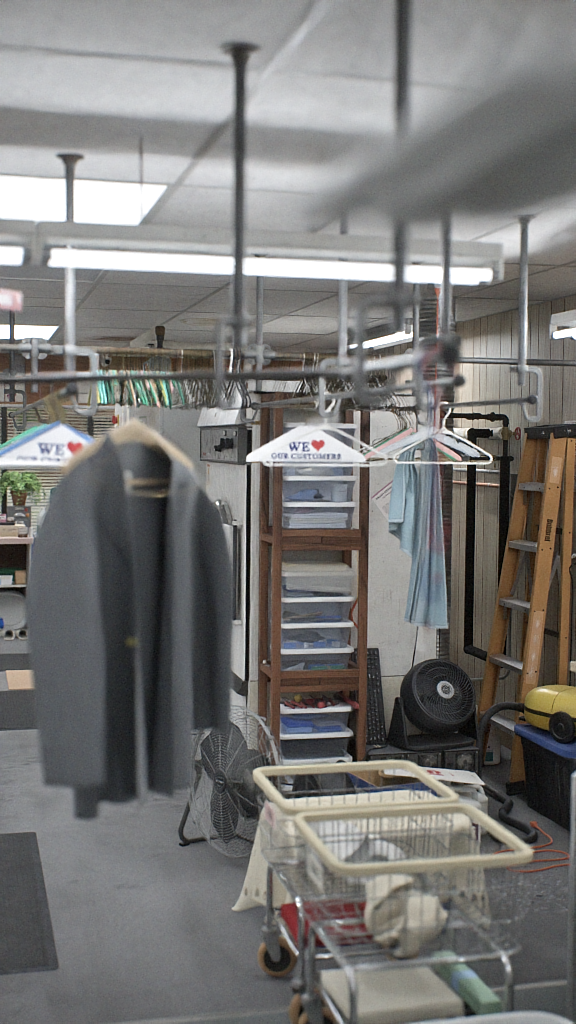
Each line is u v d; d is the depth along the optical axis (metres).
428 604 5.355
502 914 4.702
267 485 5.750
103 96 2.857
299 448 4.475
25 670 9.564
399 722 5.747
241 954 4.308
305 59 2.572
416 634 2.051
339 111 2.966
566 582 6.387
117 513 2.596
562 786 5.751
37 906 4.716
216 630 2.882
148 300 6.957
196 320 8.047
